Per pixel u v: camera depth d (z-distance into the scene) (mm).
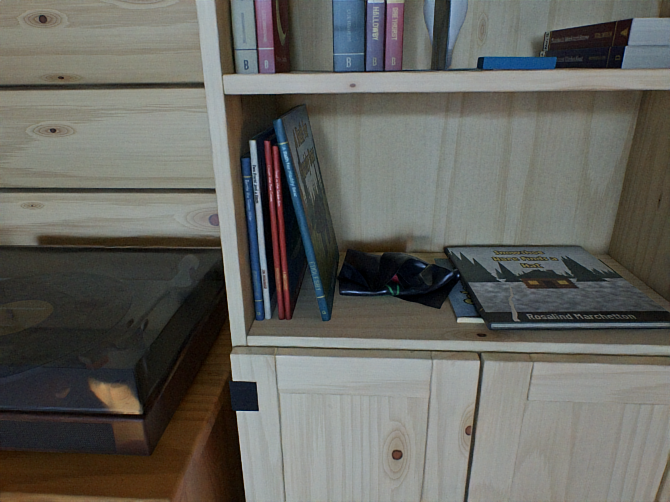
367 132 765
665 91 664
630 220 748
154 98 797
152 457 507
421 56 719
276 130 526
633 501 618
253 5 484
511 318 578
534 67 522
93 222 875
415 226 818
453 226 814
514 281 677
